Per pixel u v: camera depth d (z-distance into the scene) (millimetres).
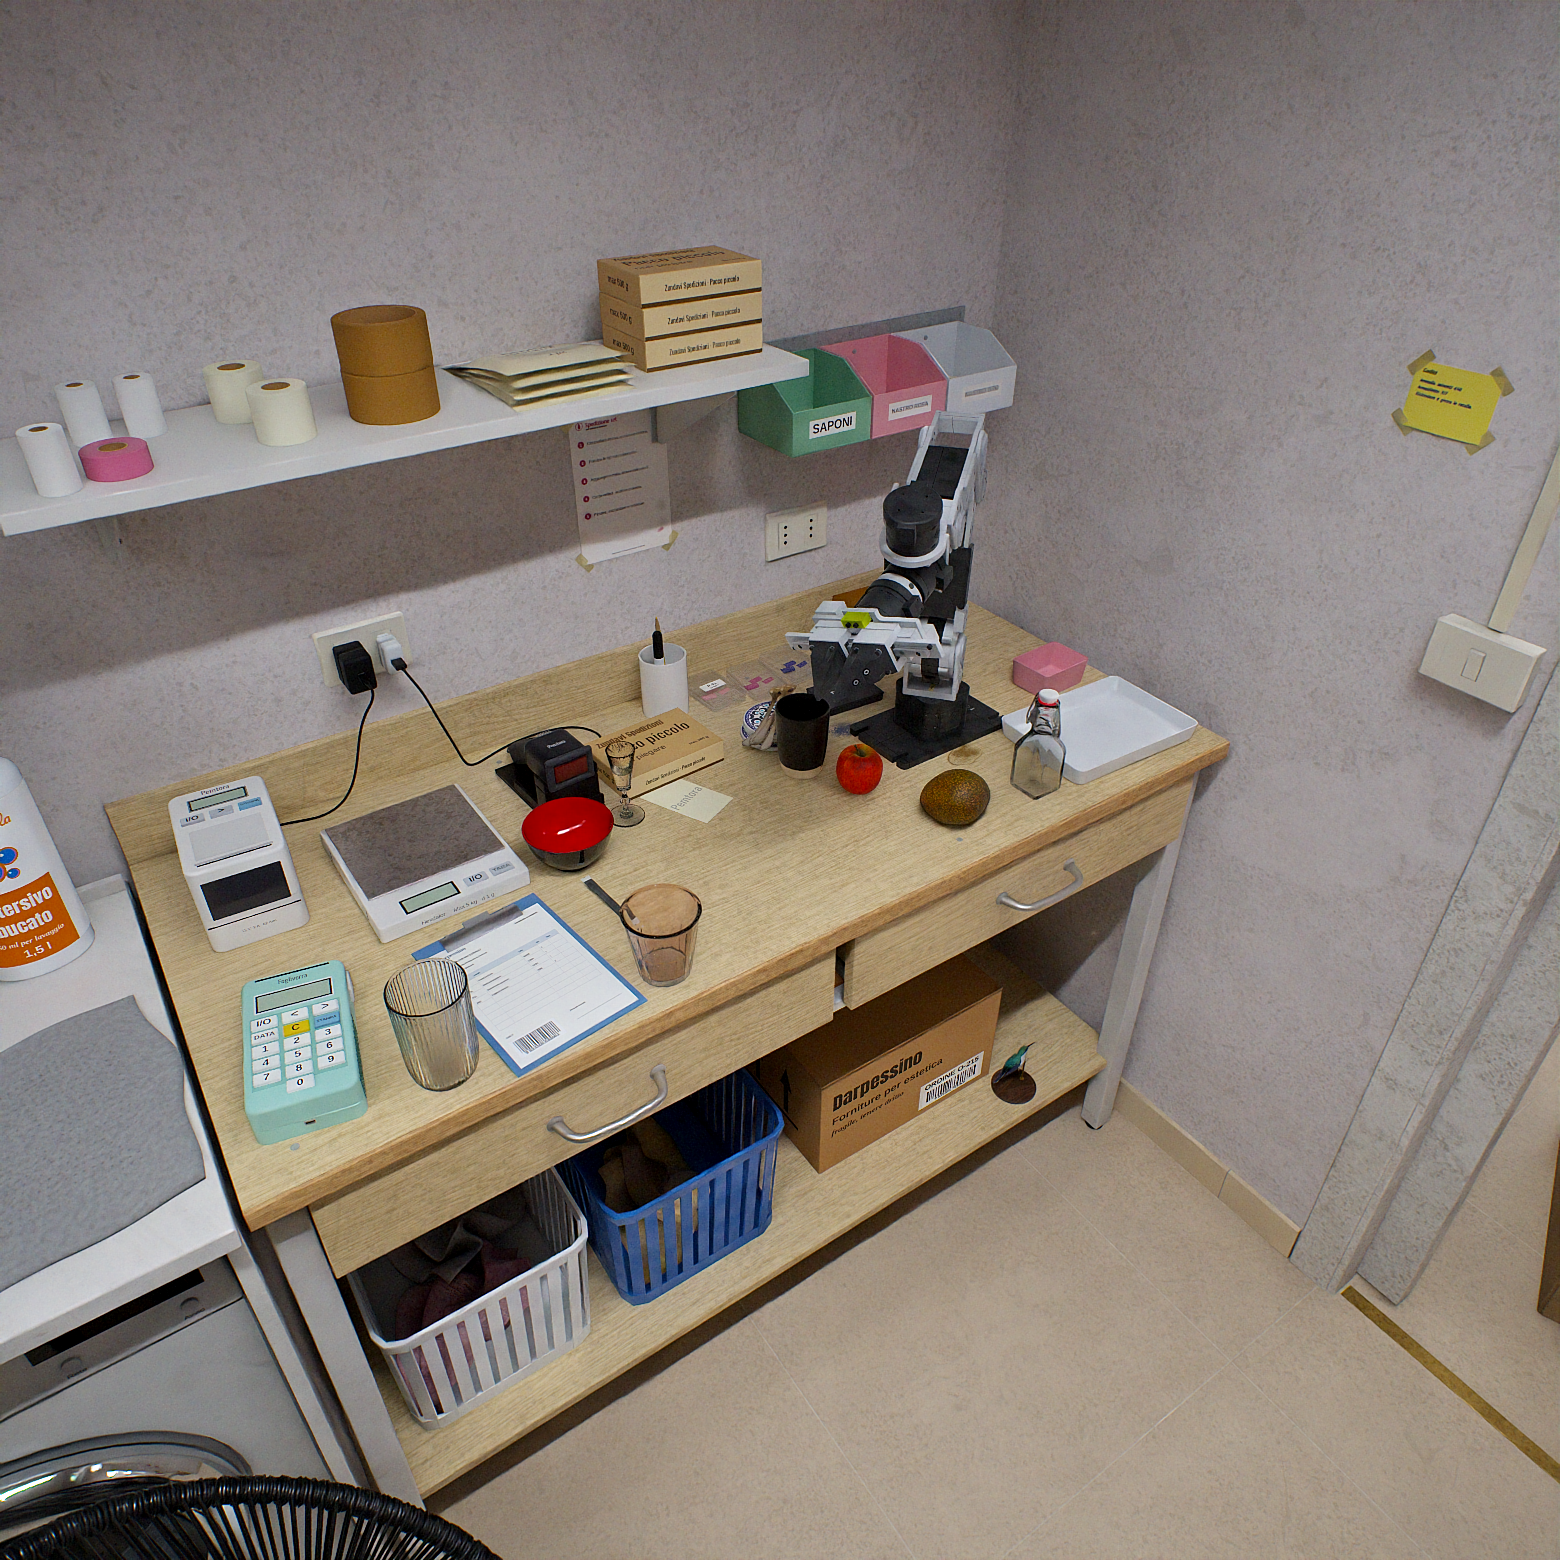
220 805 1353
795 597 1869
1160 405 1630
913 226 1673
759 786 1584
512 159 1320
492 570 1556
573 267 1420
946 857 1452
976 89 1623
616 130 1370
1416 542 1387
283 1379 1251
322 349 1303
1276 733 1646
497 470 1491
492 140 1298
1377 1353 1829
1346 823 1597
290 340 1280
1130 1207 2050
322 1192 1077
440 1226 1792
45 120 1073
